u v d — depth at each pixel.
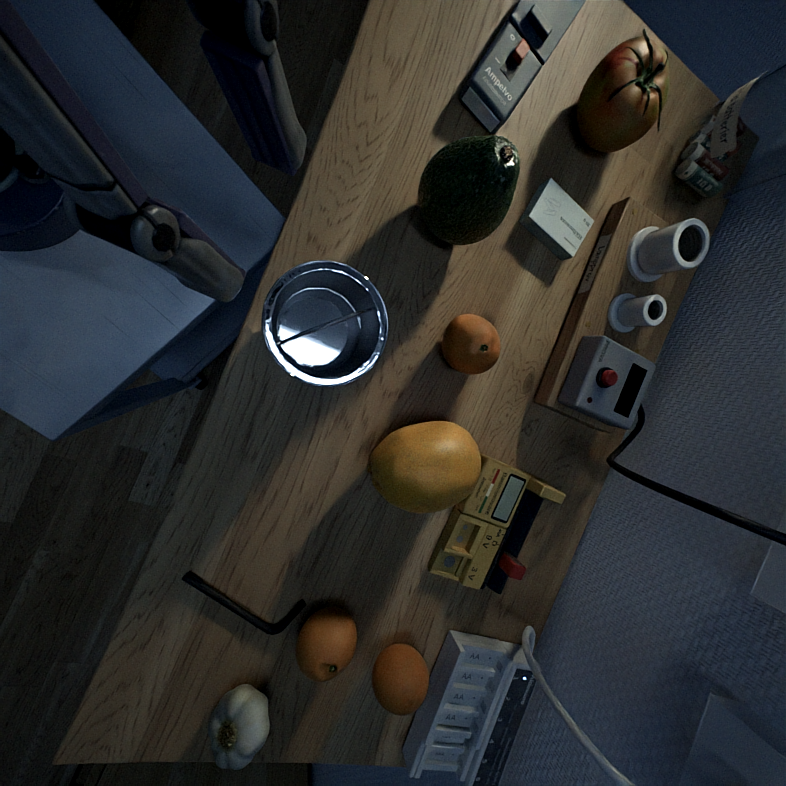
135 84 0.399
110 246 0.409
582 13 0.324
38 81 0.053
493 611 0.382
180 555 0.287
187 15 0.932
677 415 0.375
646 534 0.360
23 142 0.061
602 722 0.340
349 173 0.286
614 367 0.325
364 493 0.324
